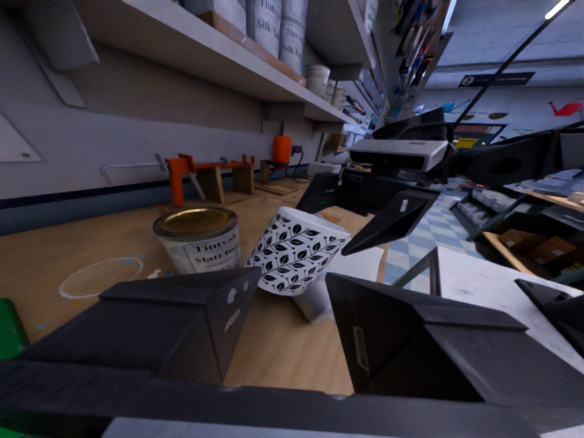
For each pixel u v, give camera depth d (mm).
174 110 455
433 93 4700
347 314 80
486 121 4508
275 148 640
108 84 345
